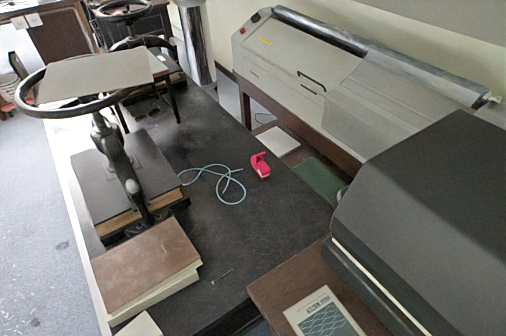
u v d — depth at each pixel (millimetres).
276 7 1565
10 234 1827
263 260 997
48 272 1638
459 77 979
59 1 2413
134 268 907
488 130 643
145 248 953
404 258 546
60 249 1736
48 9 2452
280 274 772
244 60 1650
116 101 828
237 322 1260
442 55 1258
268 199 1178
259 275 961
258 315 1276
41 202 1997
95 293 945
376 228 584
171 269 899
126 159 971
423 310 537
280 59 1421
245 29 1640
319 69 1292
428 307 523
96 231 1111
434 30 1244
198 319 876
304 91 1314
